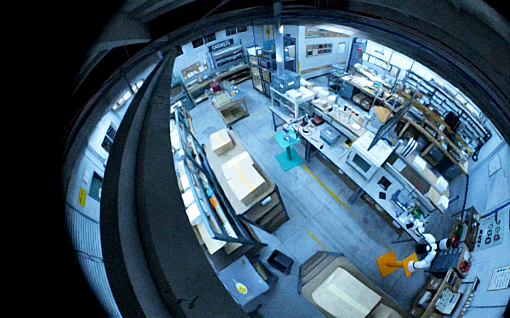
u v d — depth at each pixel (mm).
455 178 3247
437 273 1982
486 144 2914
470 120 2693
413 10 630
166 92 420
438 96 3283
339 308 733
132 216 113
